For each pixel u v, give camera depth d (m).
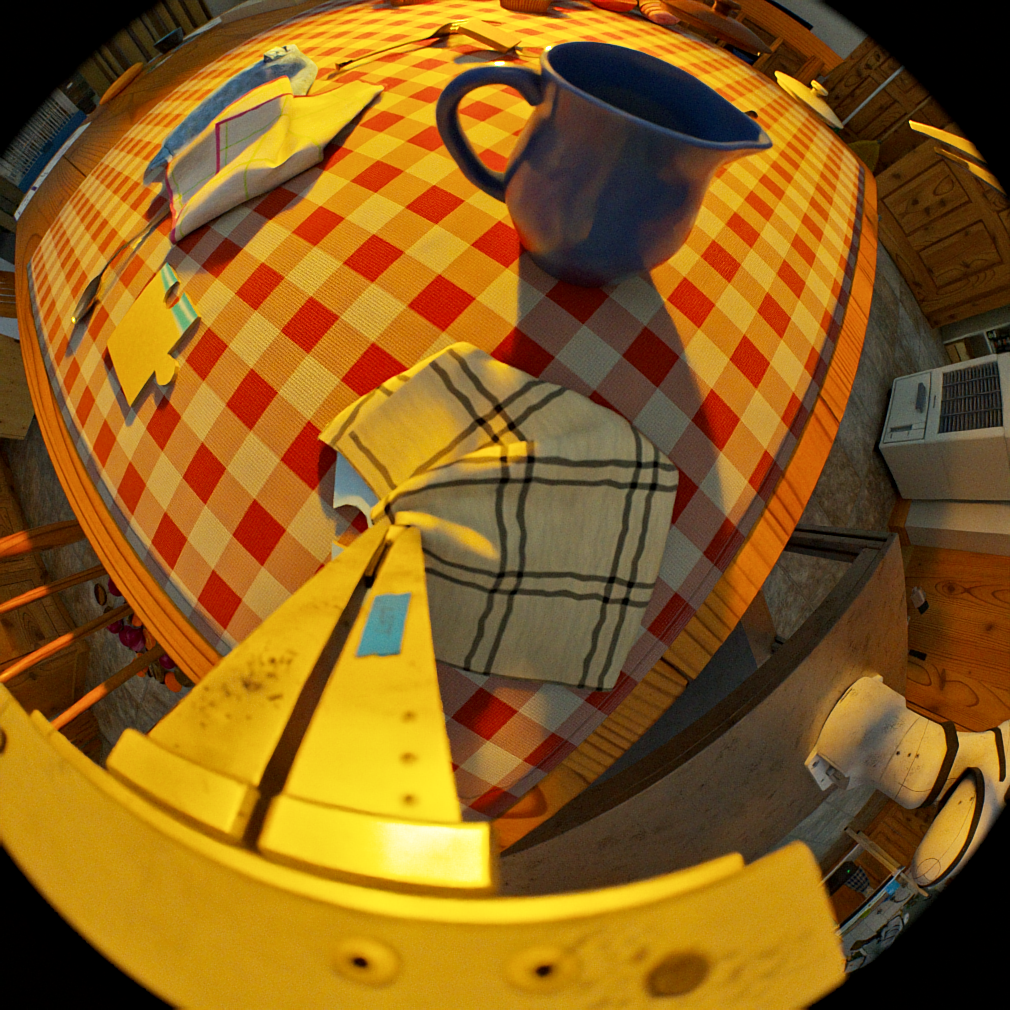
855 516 0.982
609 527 0.161
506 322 0.169
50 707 0.601
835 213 0.179
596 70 0.075
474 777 0.171
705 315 0.173
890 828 0.824
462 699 0.170
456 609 0.160
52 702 0.618
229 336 0.162
